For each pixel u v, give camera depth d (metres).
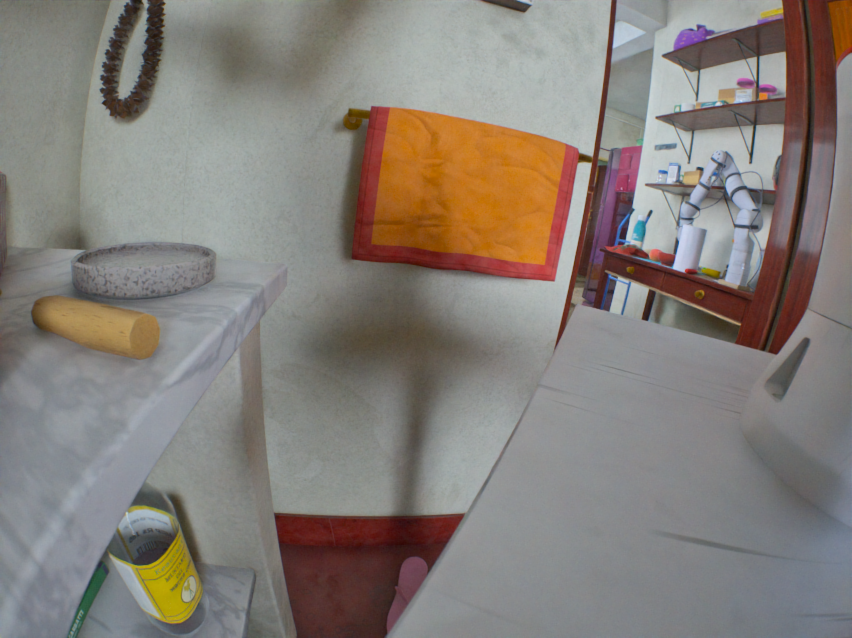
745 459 0.138
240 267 0.373
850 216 0.113
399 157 0.579
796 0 0.753
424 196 0.612
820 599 0.059
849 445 0.096
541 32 0.627
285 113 0.590
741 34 1.396
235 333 0.245
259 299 0.306
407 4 0.569
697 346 0.313
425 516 0.912
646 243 2.636
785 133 0.971
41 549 0.052
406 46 0.595
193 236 0.616
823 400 0.114
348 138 0.627
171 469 0.364
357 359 0.753
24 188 0.372
